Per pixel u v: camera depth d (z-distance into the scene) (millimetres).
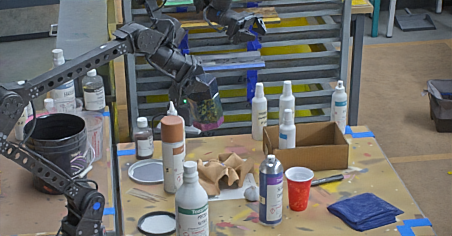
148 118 3403
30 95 2010
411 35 6091
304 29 3272
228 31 2524
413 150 4610
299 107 3426
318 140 2789
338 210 2415
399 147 4647
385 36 6098
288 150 2615
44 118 2661
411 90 5280
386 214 2400
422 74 5484
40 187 2613
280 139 2620
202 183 2582
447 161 4488
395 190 2535
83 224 2223
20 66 5931
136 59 3466
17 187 2656
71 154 2546
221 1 2504
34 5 6269
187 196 2240
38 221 2478
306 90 3583
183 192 2246
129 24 2169
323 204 2487
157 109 3412
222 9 2522
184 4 3001
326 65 3348
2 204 2571
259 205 2393
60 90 3011
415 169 4431
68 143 2525
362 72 5558
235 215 2457
